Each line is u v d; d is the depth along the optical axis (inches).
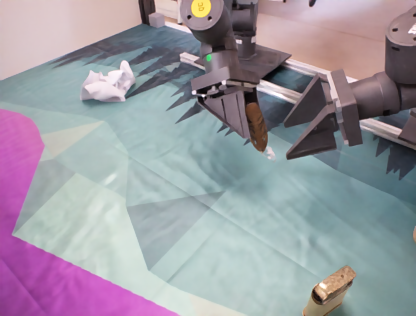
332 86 17.68
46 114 28.38
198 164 23.24
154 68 34.20
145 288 16.58
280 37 107.13
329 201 20.46
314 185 21.48
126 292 16.45
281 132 25.71
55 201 21.02
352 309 15.56
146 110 28.45
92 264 17.65
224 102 19.52
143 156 24.01
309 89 19.49
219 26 17.21
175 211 20.17
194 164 23.25
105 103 29.45
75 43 37.69
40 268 17.55
